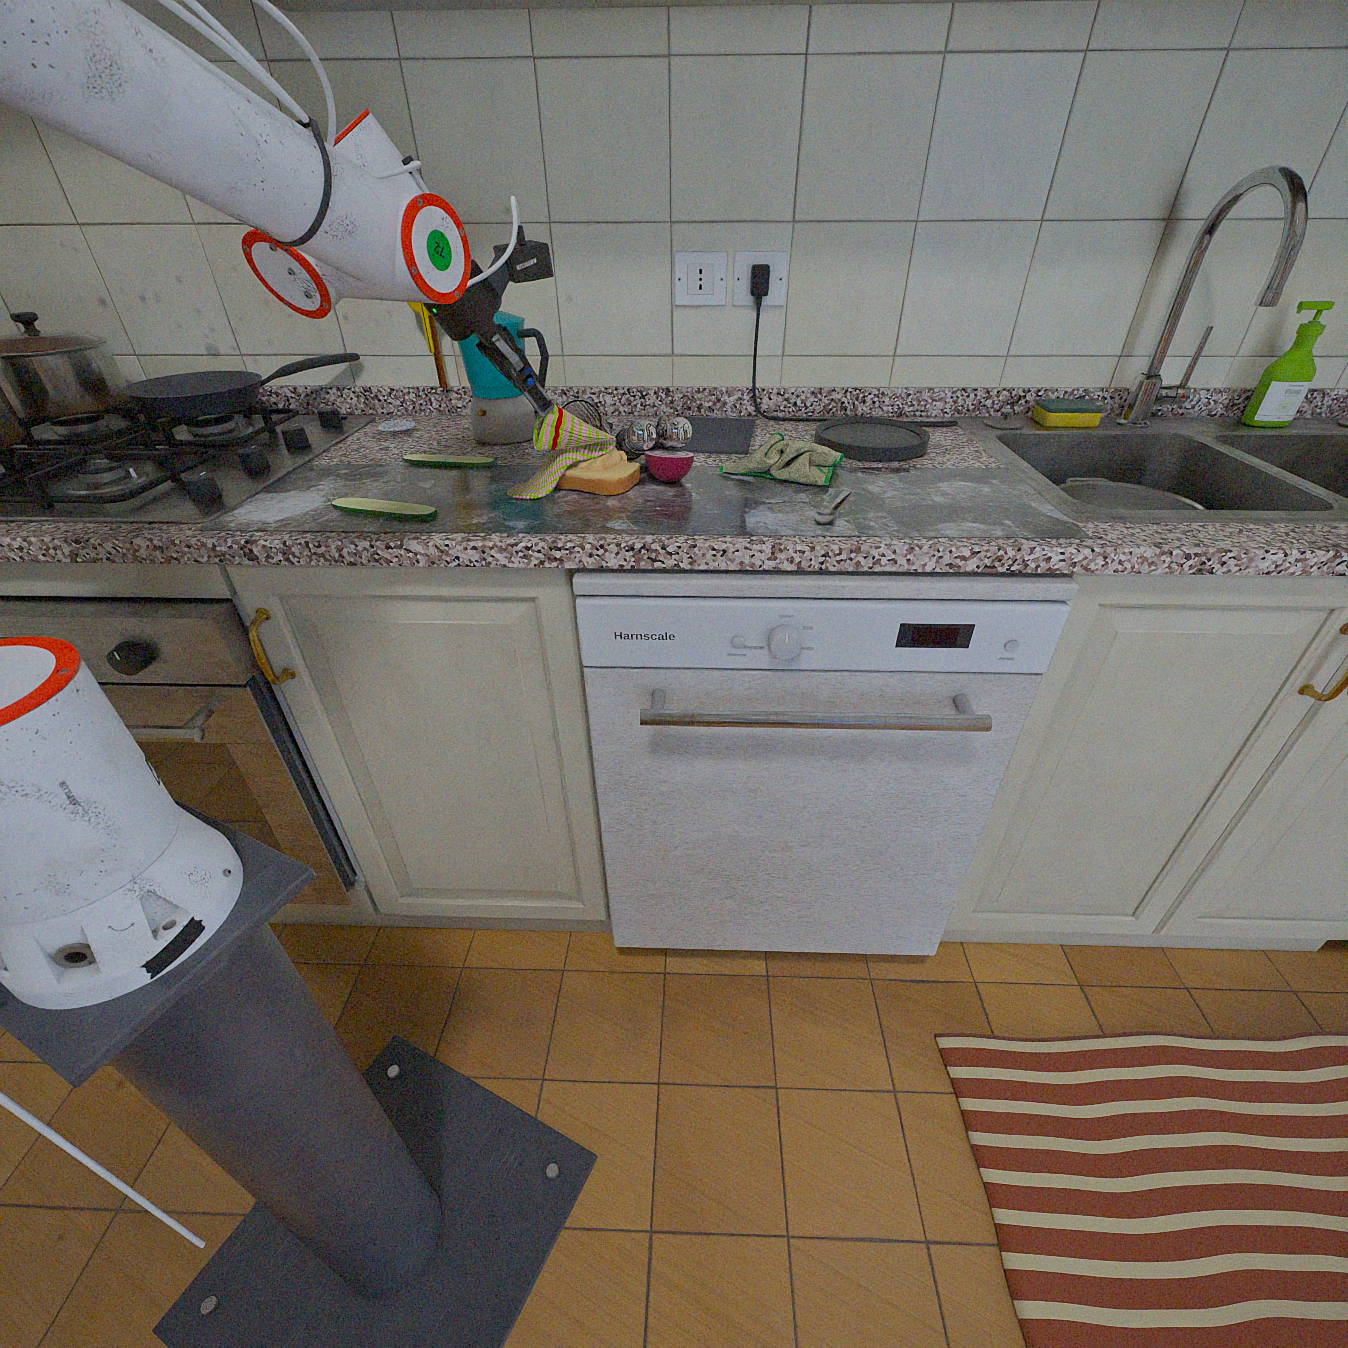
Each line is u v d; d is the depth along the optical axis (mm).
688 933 1180
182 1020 494
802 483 914
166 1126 1074
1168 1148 1037
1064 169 1021
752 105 989
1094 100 973
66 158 1054
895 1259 933
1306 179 1018
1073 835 1060
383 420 1220
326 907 1237
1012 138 1001
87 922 426
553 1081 1127
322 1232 737
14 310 1184
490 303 720
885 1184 1005
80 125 362
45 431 1146
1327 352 1154
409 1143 1041
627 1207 983
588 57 965
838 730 895
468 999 1244
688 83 977
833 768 936
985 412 1213
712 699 871
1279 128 984
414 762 1014
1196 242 1005
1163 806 1016
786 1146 1046
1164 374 1183
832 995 1247
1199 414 1203
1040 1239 942
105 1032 428
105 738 413
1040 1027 1197
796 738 905
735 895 1112
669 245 1095
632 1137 1058
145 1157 1038
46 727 376
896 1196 993
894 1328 876
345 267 527
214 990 506
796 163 1028
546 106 997
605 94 987
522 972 1288
